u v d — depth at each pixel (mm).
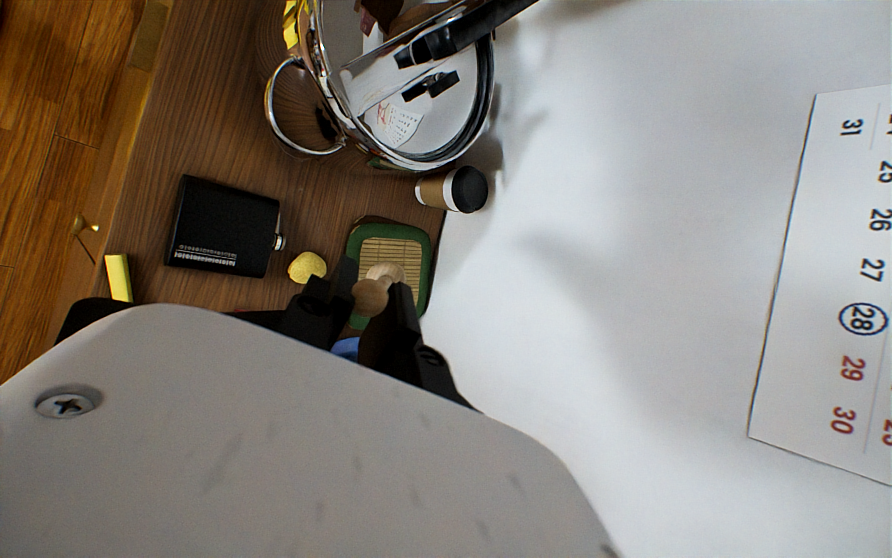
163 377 52
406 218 621
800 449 332
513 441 86
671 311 423
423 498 55
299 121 405
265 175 470
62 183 967
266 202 453
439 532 51
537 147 586
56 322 789
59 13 926
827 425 324
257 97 453
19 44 890
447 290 653
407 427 68
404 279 208
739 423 366
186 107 408
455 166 700
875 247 326
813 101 376
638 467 415
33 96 915
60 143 955
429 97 413
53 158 950
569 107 562
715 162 423
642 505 405
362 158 410
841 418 319
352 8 347
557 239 533
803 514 327
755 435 353
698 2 468
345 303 115
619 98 513
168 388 51
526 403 516
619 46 528
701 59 453
